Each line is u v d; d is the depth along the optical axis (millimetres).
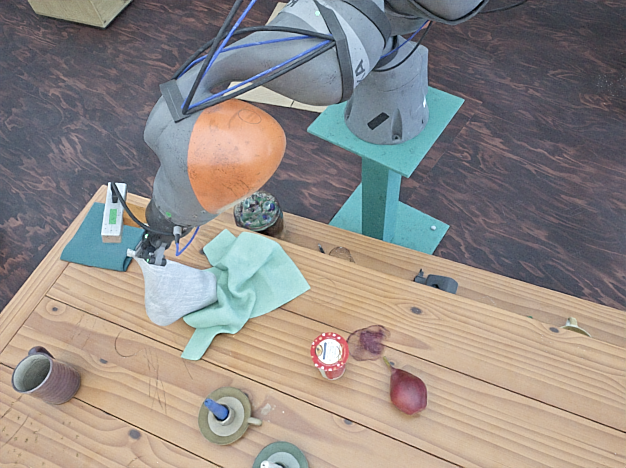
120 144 2373
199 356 945
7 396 947
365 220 1752
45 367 925
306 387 903
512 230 1900
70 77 2709
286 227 1469
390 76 1108
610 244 1828
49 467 867
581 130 2156
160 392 923
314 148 2242
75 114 2529
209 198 558
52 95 2633
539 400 855
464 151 2149
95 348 986
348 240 1423
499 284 1301
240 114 529
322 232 1447
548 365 887
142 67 2704
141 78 2650
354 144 1265
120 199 633
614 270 1768
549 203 1955
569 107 2240
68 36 2938
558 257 1817
